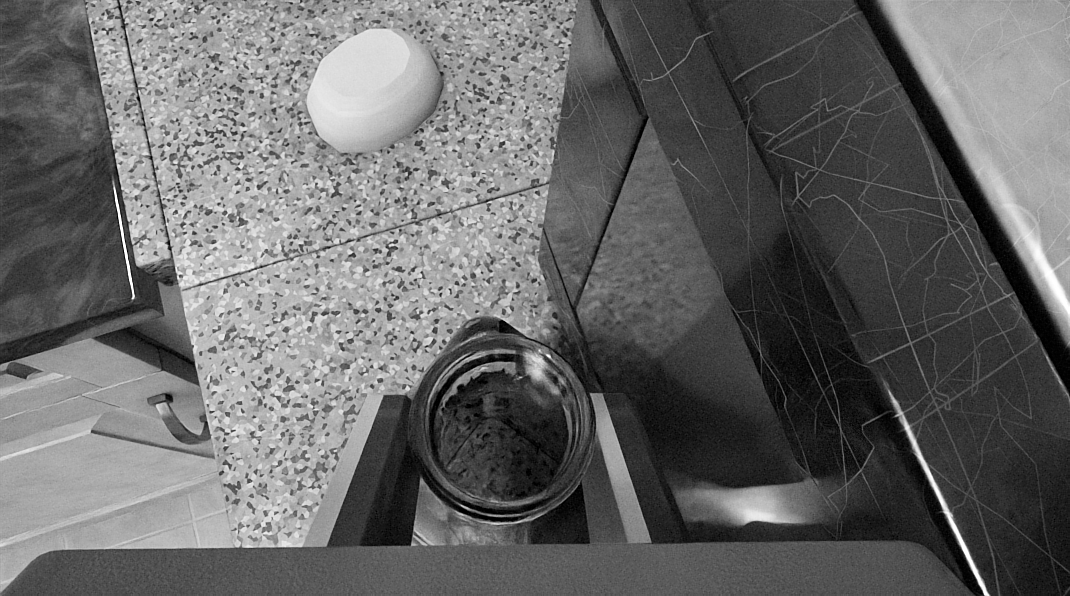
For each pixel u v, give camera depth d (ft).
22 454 2.143
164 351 1.893
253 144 1.380
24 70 1.412
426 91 1.351
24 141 1.369
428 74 1.350
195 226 1.329
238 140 1.381
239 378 1.252
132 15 1.454
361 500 0.338
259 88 1.414
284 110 1.402
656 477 0.359
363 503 0.336
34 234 1.316
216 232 1.327
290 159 1.373
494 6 1.483
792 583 0.235
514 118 1.411
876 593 0.231
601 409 0.434
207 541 3.945
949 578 0.242
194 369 2.073
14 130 1.375
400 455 0.391
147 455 2.655
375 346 1.274
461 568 0.240
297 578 0.236
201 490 4.020
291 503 1.195
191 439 2.144
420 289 1.306
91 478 2.710
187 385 2.024
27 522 3.084
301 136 1.387
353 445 0.390
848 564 0.243
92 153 1.365
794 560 0.245
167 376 1.898
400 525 0.383
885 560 0.245
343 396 1.247
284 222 1.336
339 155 1.378
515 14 1.479
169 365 1.897
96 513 3.449
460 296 1.304
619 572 0.239
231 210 1.340
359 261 1.318
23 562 3.890
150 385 1.922
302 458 1.216
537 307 1.302
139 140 1.376
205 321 1.279
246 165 1.367
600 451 0.392
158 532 3.951
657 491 0.346
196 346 1.266
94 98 1.399
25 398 1.719
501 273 1.319
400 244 1.330
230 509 1.190
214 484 3.686
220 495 4.015
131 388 1.895
